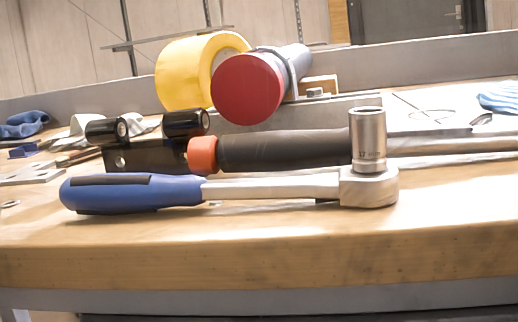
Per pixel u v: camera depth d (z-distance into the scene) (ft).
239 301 1.099
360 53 2.650
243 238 0.894
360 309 1.043
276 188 0.994
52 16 14.796
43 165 1.803
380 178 0.917
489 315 0.974
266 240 0.881
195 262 0.923
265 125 1.638
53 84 15.421
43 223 1.139
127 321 1.175
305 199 1.054
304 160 1.183
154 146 1.379
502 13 12.194
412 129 1.143
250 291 1.086
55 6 14.686
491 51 2.502
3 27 14.147
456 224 0.807
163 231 0.982
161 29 14.205
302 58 2.135
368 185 0.919
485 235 0.795
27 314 3.605
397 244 0.832
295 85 1.645
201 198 1.037
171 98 2.235
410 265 0.837
